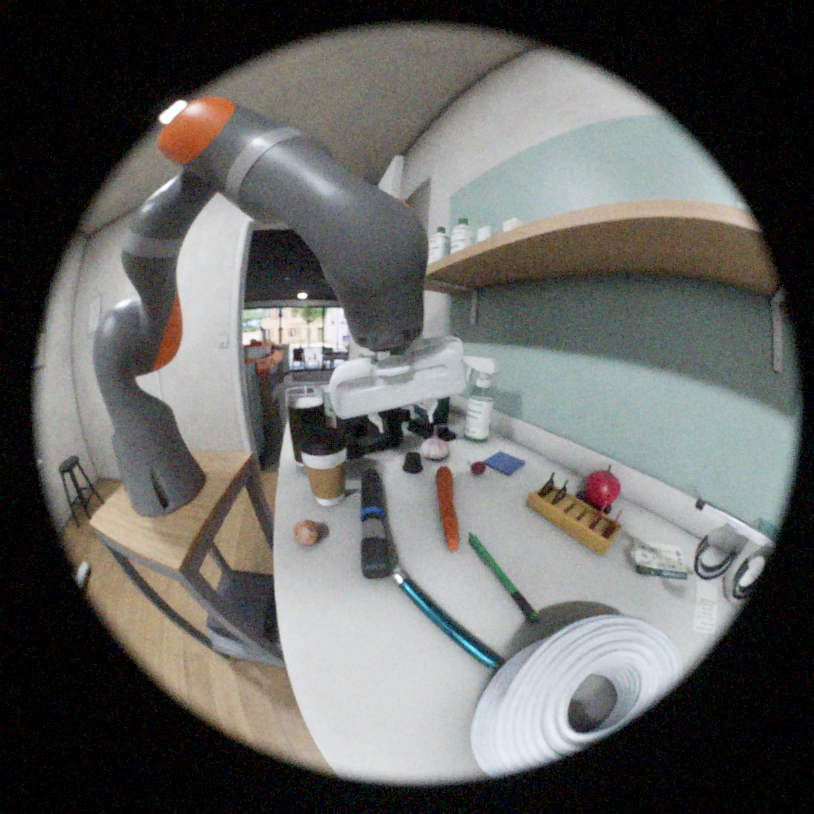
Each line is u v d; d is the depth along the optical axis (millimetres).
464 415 744
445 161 650
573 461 407
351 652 110
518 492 351
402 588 177
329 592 168
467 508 316
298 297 6191
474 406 527
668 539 169
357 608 156
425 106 505
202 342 1153
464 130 491
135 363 207
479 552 229
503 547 239
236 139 76
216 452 518
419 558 226
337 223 148
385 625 142
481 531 269
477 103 360
